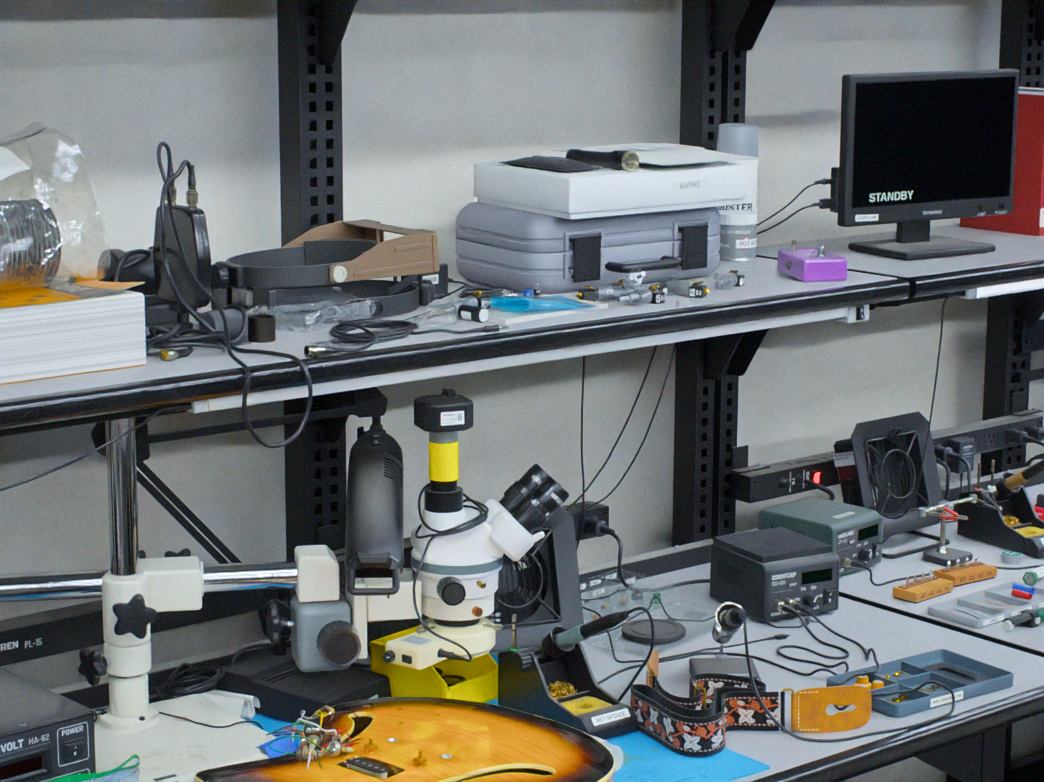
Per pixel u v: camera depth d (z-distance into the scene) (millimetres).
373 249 2796
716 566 3346
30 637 2779
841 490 3678
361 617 2770
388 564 2688
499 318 2826
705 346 3562
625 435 3642
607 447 3620
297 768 2492
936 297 3360
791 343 3864
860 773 2744
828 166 3855
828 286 3149
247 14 3056
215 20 3025
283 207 3028
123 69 2947
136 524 2671
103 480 3024
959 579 3452
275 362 2554
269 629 2768
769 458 3874
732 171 3152
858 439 3623
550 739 2610
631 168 3073
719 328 3017
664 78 3575
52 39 2874
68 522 3000
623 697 2936
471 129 3338
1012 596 3393
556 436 3545
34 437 2947
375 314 2832
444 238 3337
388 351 2637
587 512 3360
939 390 4144
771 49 3721
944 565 3564
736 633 3213
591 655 3109
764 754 2731
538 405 3510
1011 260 3423
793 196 3810
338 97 3008
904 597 3372
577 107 3466
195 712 2757
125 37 2942
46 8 2862
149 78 2974
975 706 2908
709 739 2711
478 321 2824
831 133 3847
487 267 3107
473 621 2814
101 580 2715
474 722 2653
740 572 3286
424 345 2673
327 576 2756
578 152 3136
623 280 3014
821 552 3292
